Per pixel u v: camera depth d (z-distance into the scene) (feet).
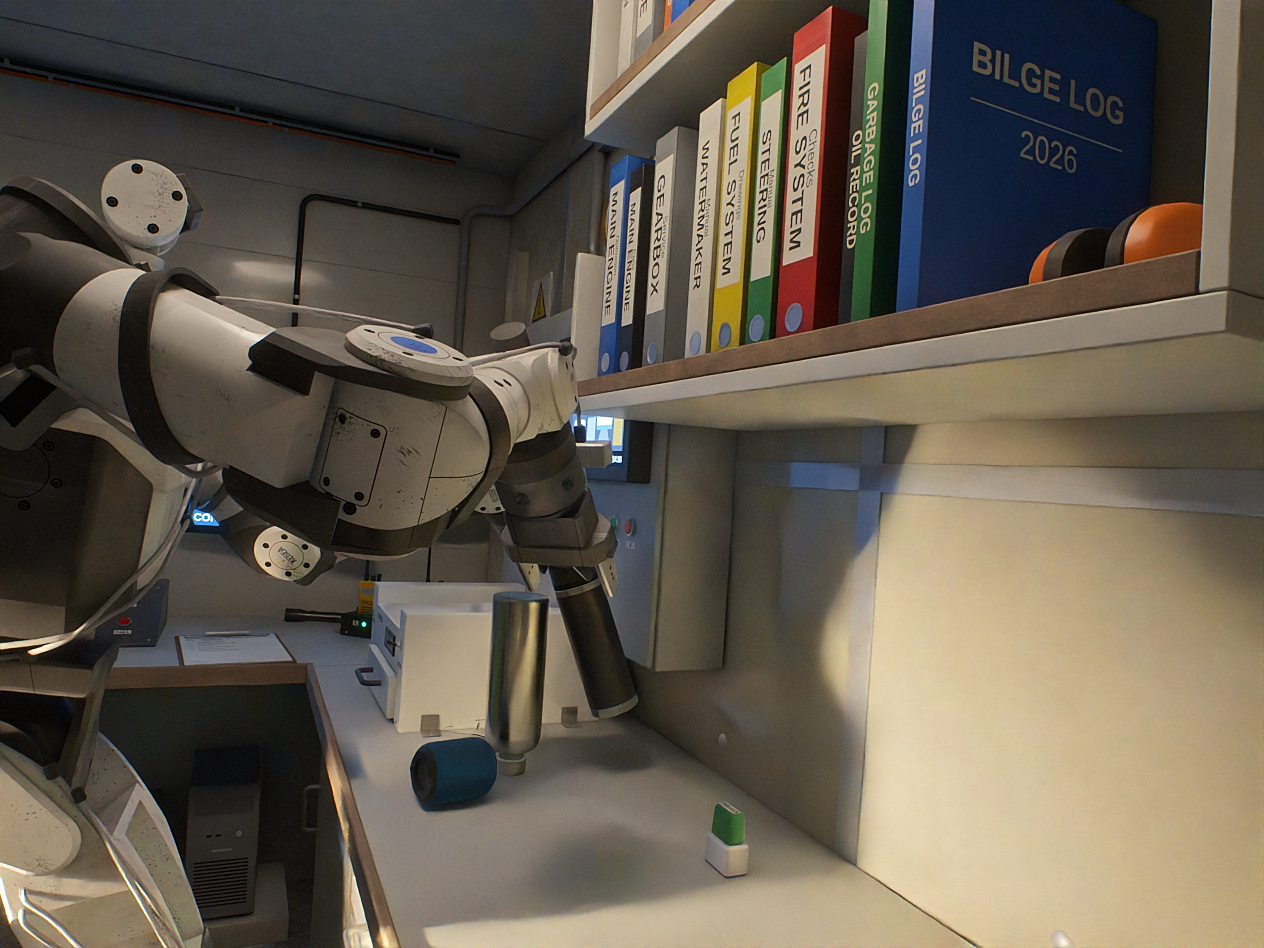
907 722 3.092
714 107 2.895
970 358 1.660
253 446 1.517
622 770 4.199
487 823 3.458
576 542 2.757
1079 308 1.443
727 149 2.820
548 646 4.882
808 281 2.339
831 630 3.523
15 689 2.233
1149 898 2.230
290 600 7.707
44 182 1.745
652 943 2.635
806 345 2.159
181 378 1.532
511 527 2.792
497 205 8.428
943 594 2.973
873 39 2.122
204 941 2.650
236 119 7.187
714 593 4.239
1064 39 2.135
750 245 2.691
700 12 2.813
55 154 6.849
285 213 7.605
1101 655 2.409
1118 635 2.365
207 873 6.515
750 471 4.148
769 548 3.975
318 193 7.719
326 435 1.629
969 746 2.823
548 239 7.326
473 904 2.801
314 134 7.448
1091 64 2.179
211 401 1.519
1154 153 2.349
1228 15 1.235
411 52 5.993
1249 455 2.077
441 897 2.832
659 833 3.473
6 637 2.239
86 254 1.686
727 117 2.834
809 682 3.636
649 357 3.278
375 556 1.669
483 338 8.403
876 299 2.086
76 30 5.918
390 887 2.874
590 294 3.761
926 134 1.949
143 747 7.143
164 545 2.363
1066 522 2.541
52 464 2.097
